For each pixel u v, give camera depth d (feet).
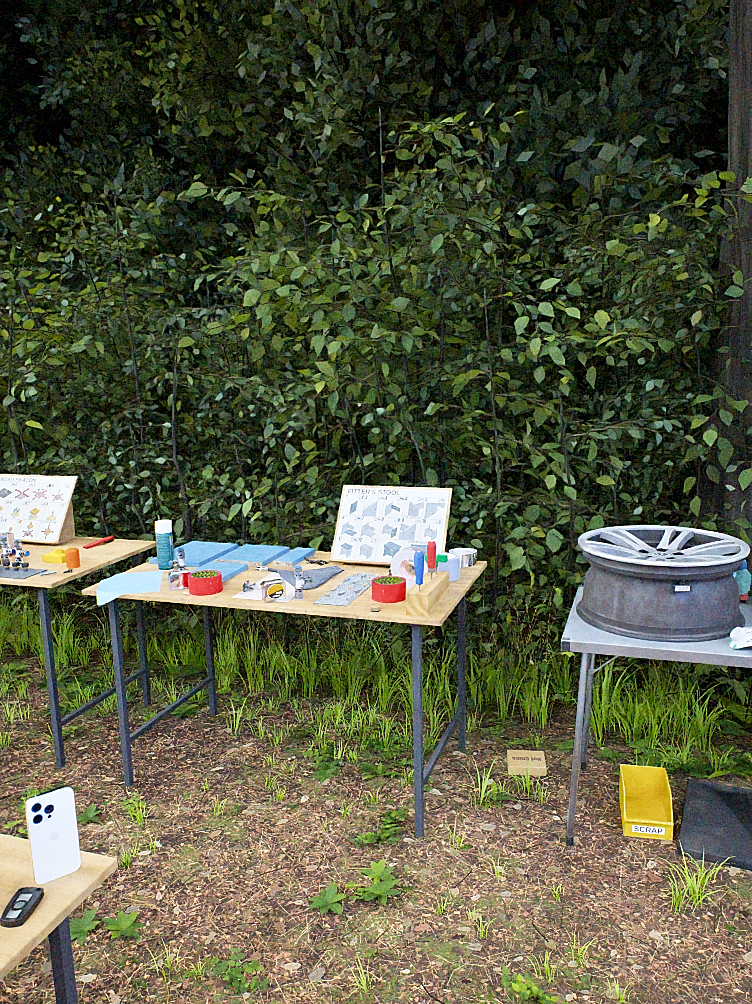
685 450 12.080
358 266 11.643
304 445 11.310
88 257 23.577
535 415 11.821
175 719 11.636
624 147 15.314
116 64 24.591
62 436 14.033
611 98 16.184
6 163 30.090
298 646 12.847
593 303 12.807
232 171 23.980
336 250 12.065
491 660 11.777
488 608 11.962
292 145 22.288
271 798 9.514
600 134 15.615
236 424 15.763
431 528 9.976
